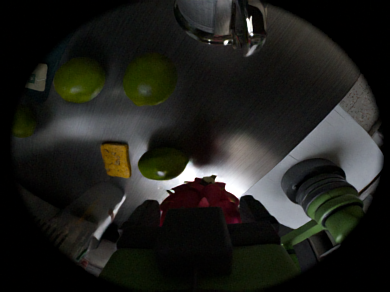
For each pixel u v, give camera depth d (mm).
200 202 147
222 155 243
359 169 432
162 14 161
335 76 177
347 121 369
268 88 193
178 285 56
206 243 61
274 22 156
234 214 160
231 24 127
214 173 260
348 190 311
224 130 224
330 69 173
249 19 78
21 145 268
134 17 163
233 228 96
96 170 278
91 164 272
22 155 281
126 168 257
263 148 232
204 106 210
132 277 60
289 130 216
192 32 166
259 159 241
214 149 239
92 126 236
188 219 78
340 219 274
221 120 217
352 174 443
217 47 176
